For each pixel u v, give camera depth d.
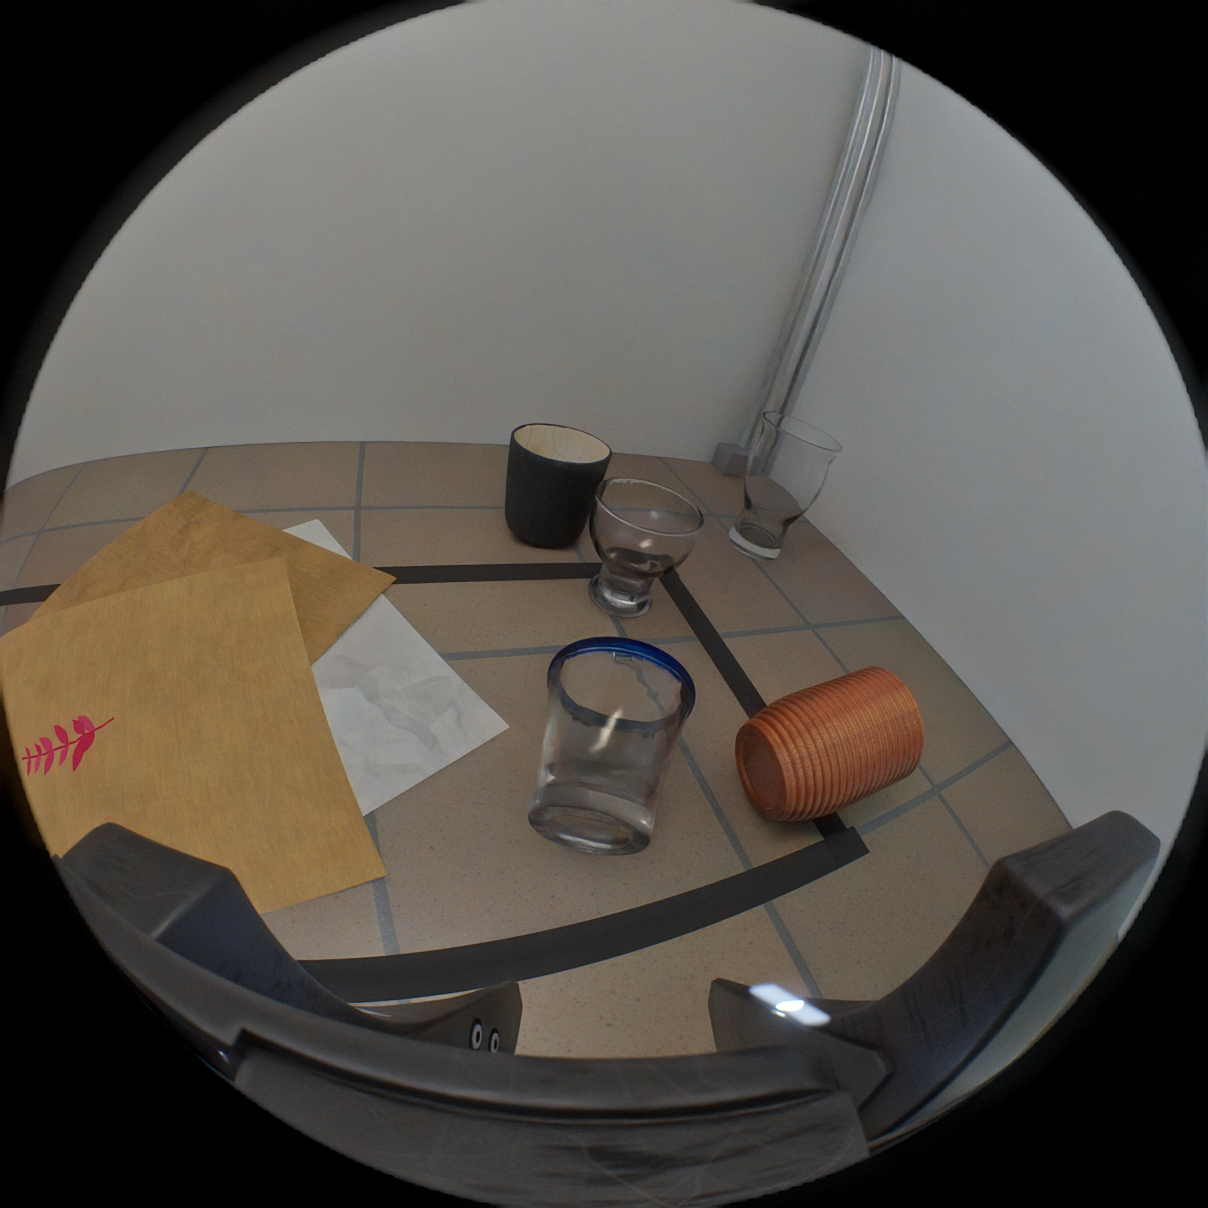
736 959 0.229
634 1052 0.181
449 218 0.434
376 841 0.235
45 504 0.318
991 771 0.385
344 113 0.301
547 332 0.561
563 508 0.442
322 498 0.455
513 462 0.432
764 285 0.601
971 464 0.463
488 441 0.627
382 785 0.260
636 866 0.263
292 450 0.513
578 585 0.448
